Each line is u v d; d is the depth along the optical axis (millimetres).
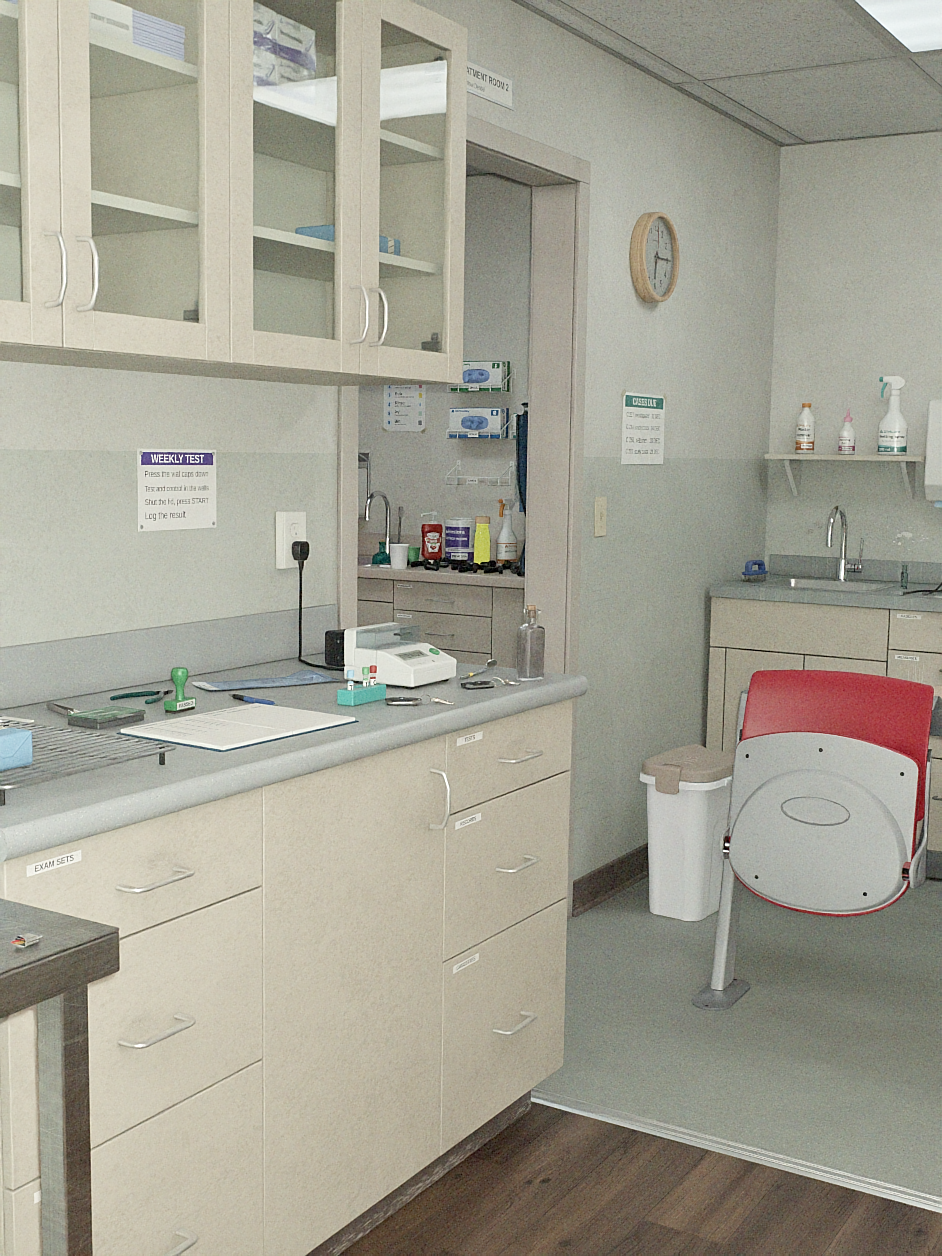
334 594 3166
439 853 2474
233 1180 2067
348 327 2579
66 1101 1436
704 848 4192
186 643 2748
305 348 2480
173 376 2692
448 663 2740
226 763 2005
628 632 4457
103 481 2564
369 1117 2353
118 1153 1863
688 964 3864
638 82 4231
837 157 5144
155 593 2696
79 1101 1452
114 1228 1867
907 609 4583
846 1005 3590
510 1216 2573
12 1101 1705
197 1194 2002
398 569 5617
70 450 2493
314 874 2176
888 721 3406
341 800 2220
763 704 3542
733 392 5035
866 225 5115
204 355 2269
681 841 4199
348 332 2580
